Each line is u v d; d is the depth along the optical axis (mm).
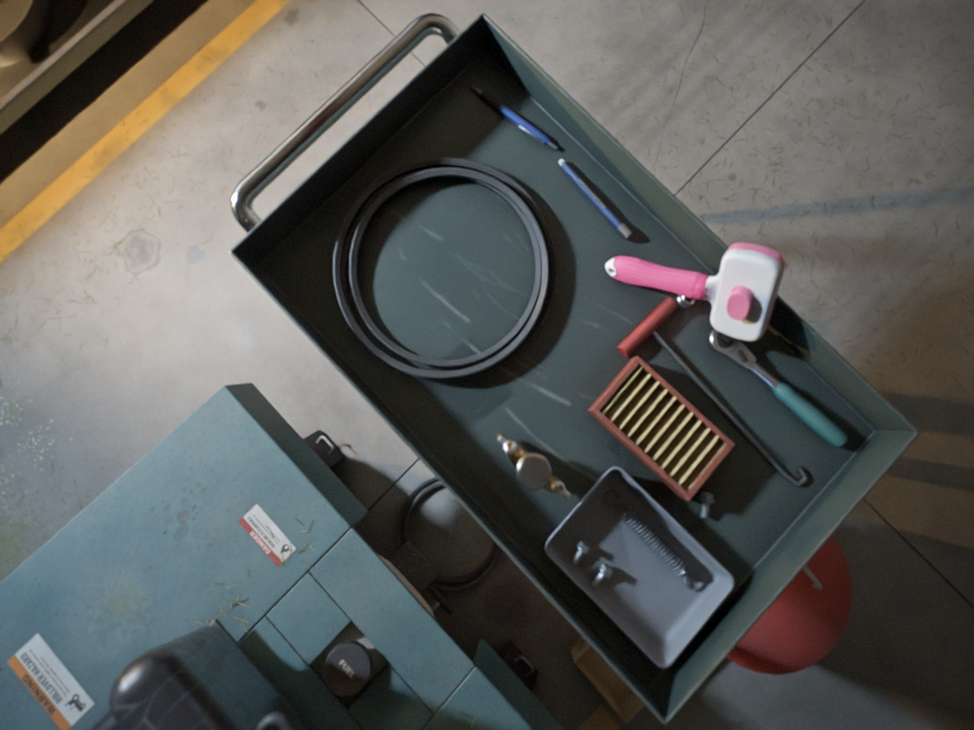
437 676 897
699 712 1380
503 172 723
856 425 682
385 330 697
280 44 1605
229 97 1585
